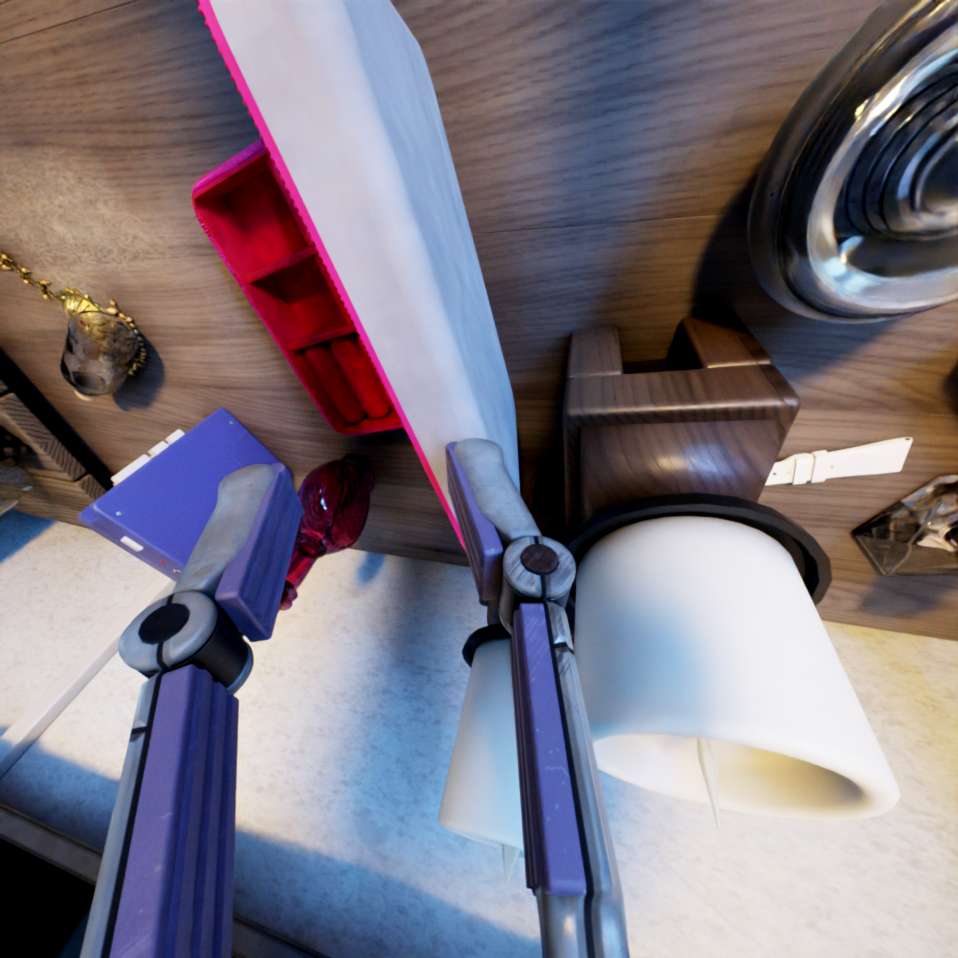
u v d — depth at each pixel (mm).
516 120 167
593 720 93
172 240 246
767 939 236
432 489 352
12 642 458
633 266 194
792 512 272
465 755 171
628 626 99
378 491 375
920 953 227
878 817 271
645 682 87
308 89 62
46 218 258
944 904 239
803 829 270
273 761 336
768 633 86
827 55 136
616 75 151
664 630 93
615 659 97
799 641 86
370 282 81
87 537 586
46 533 603
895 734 305
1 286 311
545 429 275
